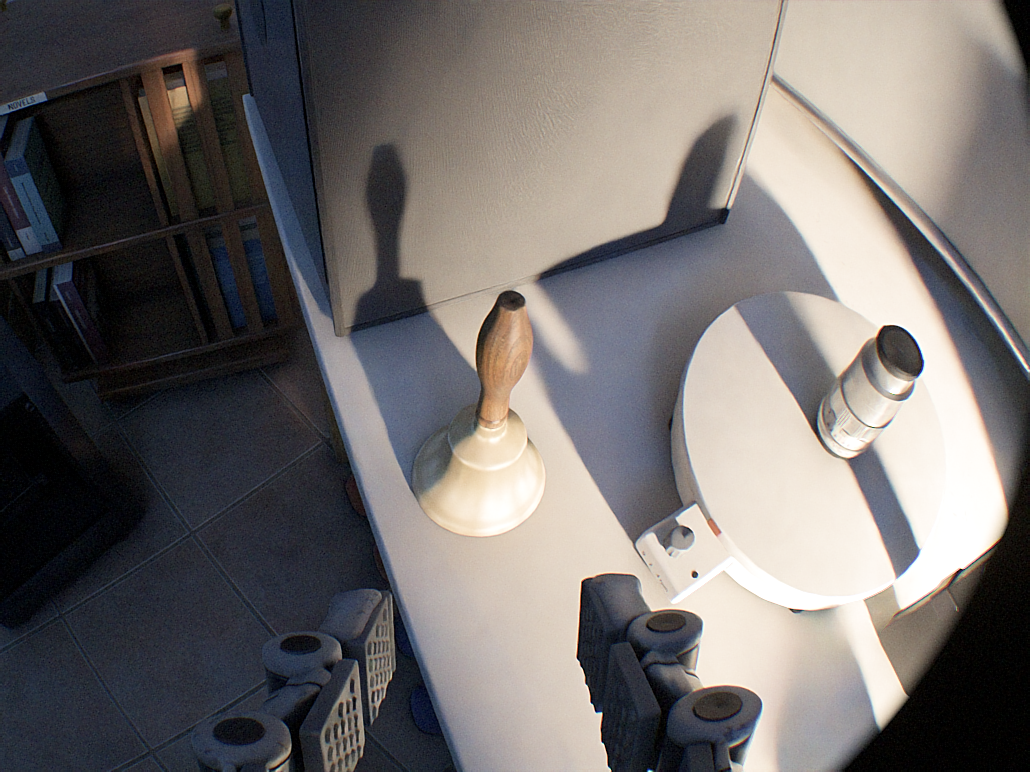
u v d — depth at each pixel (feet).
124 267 3.938
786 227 1.699
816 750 0.663
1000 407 1.076
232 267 3.442
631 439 1.275
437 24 1.057
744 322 1.302
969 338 1.280
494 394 1.003
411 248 1.407
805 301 1.323
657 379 1.375
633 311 1.525
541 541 1.139
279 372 4.306
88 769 2.381
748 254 1.631
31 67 2.602
